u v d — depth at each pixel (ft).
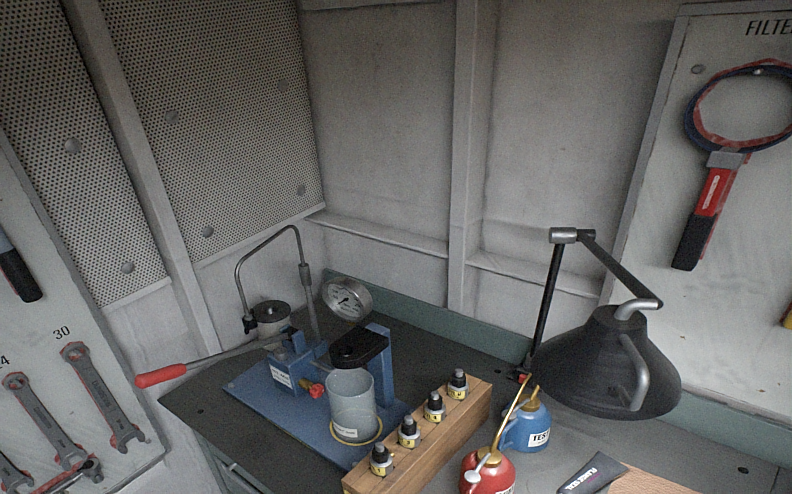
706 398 3.057
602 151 2.923
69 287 3.099
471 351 4.108
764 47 2.008
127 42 3.054
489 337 3.940
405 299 4.368
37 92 2.821
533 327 3.953
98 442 3.678
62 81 2.887
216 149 3.757
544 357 1.948
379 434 3.435
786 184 2.188
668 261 2.681
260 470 3.350
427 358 4.098
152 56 3.186
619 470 2.955
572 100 2.884
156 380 2.896
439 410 3.022
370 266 4.885
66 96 2.929
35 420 3.200
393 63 3.524
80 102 2.992
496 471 2.790
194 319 4.072
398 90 3.613
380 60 3.580
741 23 2.014
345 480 2.795
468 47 2.887
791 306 2.420
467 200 3.464
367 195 4.391
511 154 3.303
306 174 4.498
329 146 4.379
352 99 3.934
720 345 2.739
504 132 3.254
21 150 2.870
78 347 3.224
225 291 4.469
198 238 3.937
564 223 3.315
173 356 4.326
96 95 3.046
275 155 4.171
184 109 3.465
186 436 4.796
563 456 3.171
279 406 3.774
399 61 3.484
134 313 3.898
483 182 3.524
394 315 4.592
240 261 2.791
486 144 3.358
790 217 2.240
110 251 3.466
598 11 2.581
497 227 3.677
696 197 2.436
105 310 3.594
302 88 4.112
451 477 3.135
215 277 4.331
